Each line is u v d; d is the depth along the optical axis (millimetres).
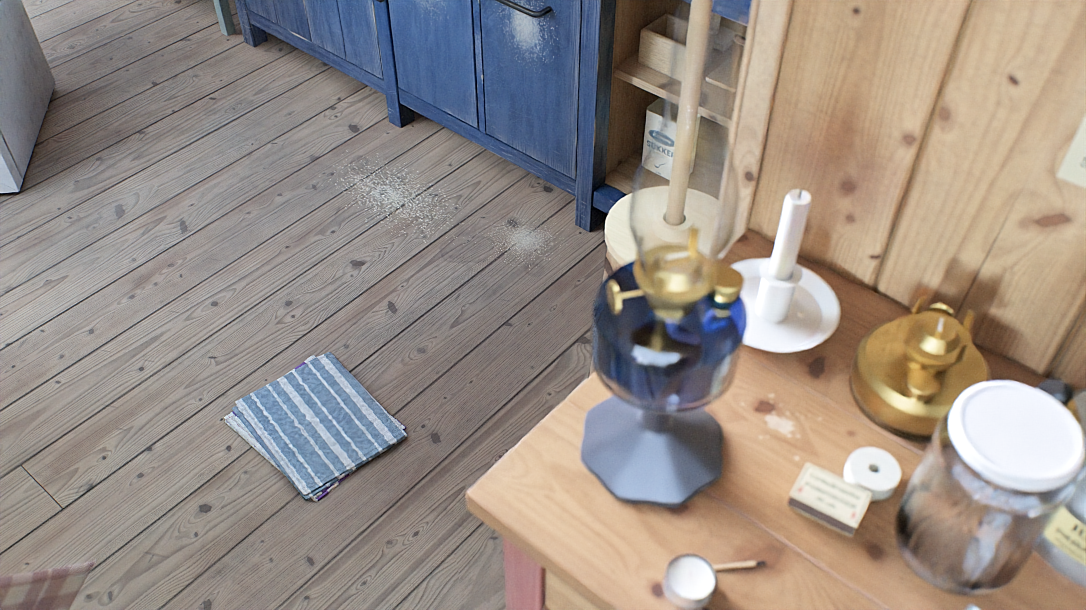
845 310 969
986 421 675
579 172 2097
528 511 809
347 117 2498
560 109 2030
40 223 2213
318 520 1678
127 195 2282
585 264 2121
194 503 1702
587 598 776
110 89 2585
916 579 766
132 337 1972
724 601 753
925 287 946
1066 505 739
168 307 2030
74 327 1991
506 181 2319
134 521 1677
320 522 1676
